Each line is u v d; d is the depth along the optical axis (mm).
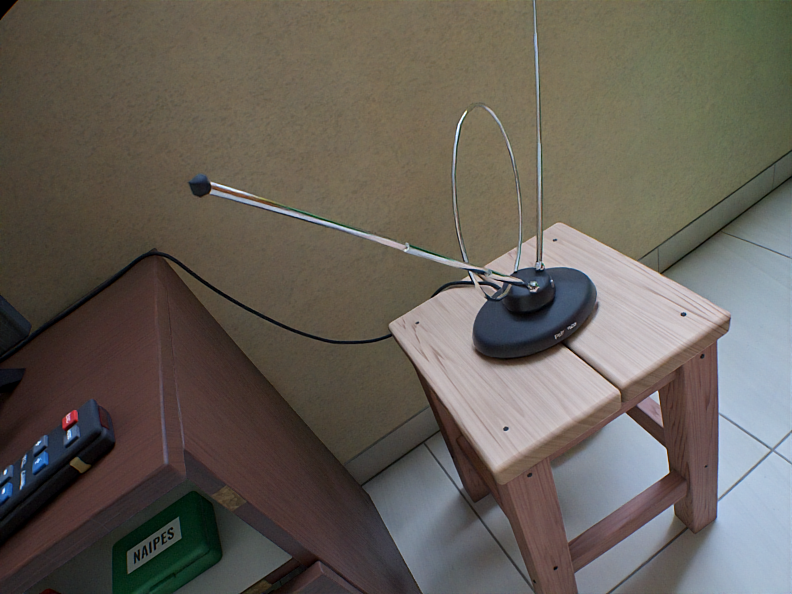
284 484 444
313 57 547
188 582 407
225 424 392
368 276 741
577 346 457
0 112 423
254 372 653
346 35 549
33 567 243
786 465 696
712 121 913
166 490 261
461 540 821
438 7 577
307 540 400
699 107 876
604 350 442
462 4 588
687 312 435
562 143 777
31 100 434
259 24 501
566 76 713
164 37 465
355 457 933
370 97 603
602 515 761
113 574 406
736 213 1108
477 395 460
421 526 868
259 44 513
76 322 476
